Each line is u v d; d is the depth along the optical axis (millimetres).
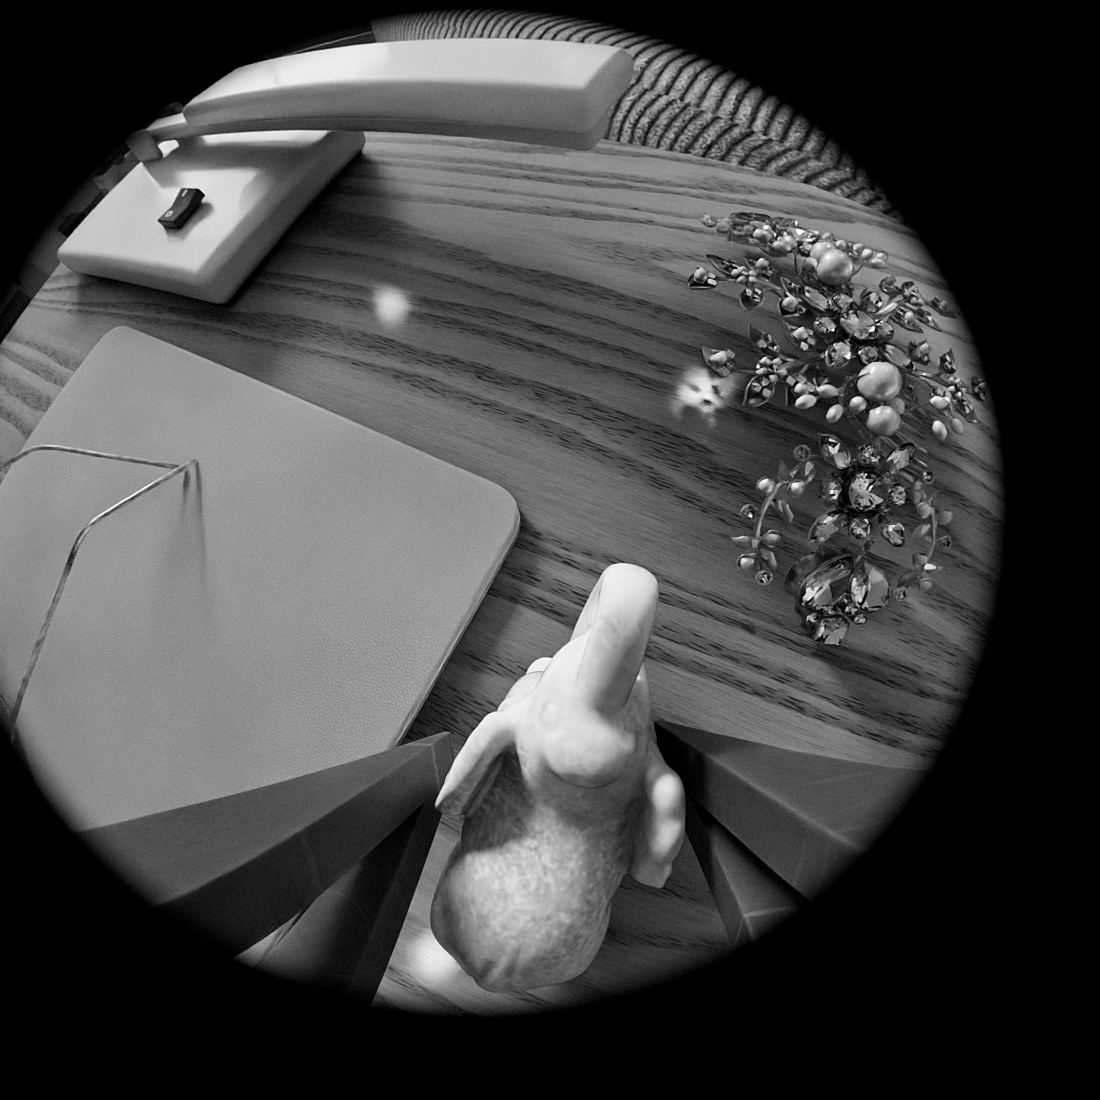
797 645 109
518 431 142
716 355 94
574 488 133
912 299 100
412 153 201
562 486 133
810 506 119
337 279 179
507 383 148
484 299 162
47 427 179
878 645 105
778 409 130
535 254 165
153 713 127
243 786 116
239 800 54
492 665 120
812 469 93
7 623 149
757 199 158
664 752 83
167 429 163
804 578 97
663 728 82
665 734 81
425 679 118
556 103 115
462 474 136
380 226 185
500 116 126
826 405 127
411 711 116
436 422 148
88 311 209
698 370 138
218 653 130
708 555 120
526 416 143
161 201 193
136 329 194
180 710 126
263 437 153
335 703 120
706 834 63
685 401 136
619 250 159
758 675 108
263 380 167
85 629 141
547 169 181
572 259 161
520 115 123
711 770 61
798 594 98
